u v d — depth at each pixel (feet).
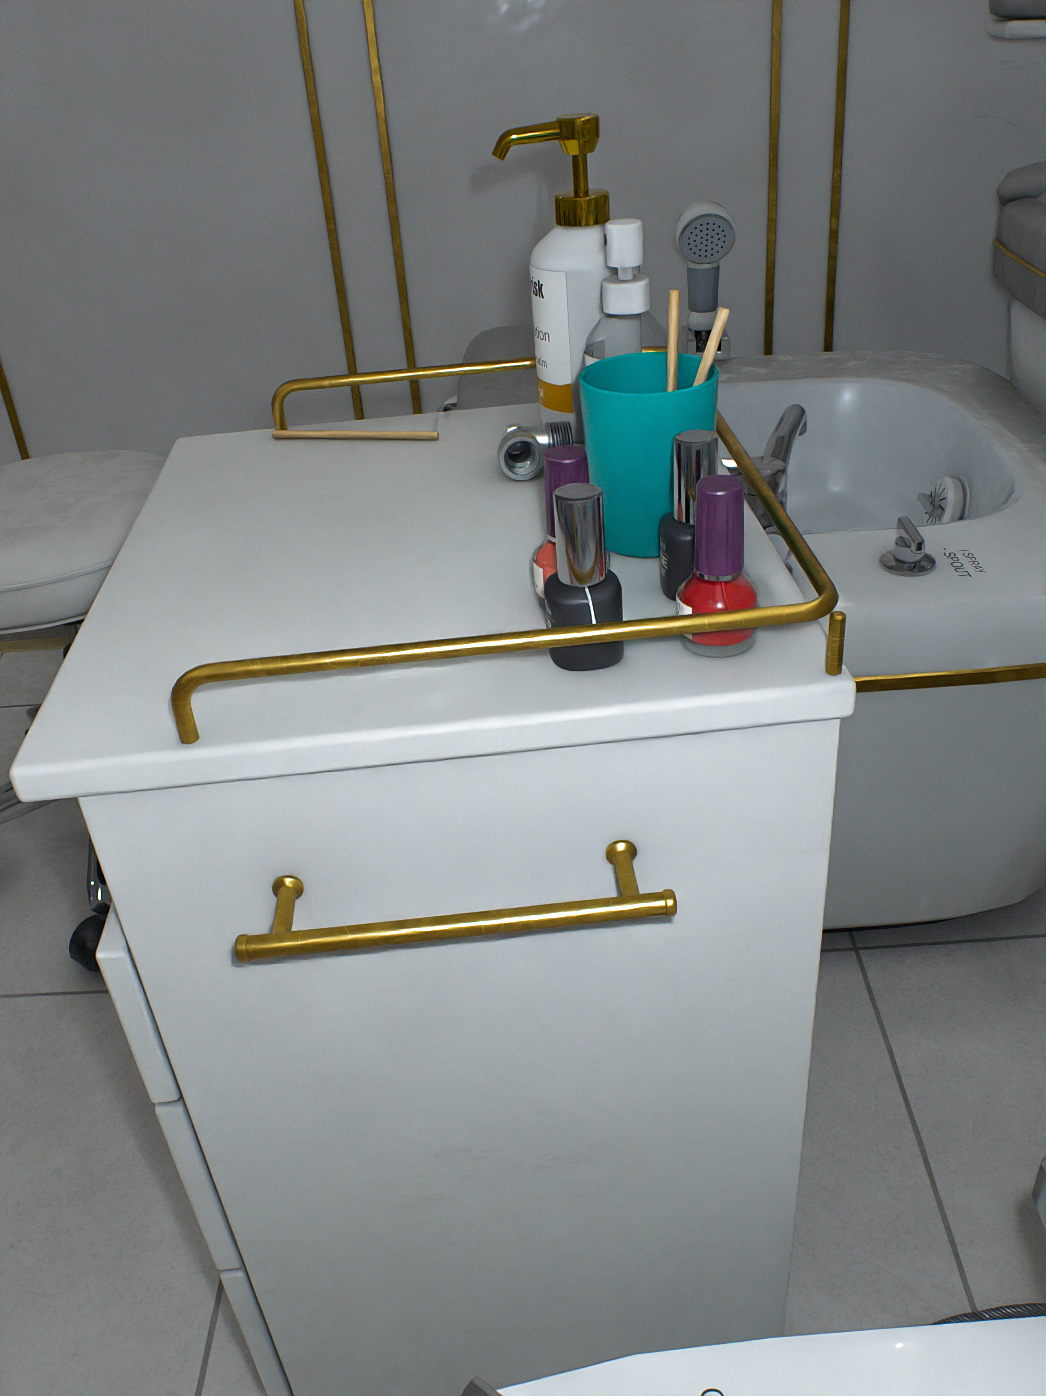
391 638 1.762
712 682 1.597
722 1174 2.149
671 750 1.627
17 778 1.539
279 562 2.017
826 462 4.786
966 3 5.068
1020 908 4.119
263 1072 1.903
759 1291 2.372
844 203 5.524
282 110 5.276
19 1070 3.801
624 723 1.573
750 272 5.693
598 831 1.692
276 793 1.610
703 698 1.569
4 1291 3.136
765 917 1.810
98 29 5.079
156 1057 1.874
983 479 4.040
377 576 1.944
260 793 1.608
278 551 2.055
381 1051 1.898
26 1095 3.711
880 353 4.995
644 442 1.811
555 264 2.216
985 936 4.018
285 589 1.927
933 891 3.805
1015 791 3.555
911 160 5.421
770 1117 2.072
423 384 5.972
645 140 5.367
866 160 5.421
